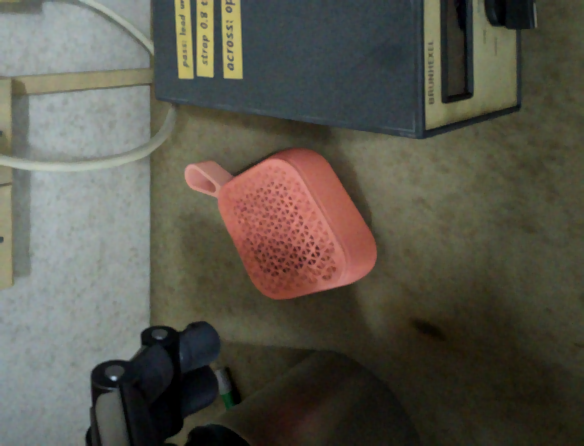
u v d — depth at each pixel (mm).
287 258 292
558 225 215
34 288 407
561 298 214
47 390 417
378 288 283
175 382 130
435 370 259
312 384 279
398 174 272
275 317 347
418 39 164
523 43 223
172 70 273
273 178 300
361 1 180
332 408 262
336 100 189
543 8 217
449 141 250
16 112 392
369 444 251
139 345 475
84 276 435
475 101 192
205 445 135
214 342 137
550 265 217
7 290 393
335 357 302
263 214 308
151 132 467
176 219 438
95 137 437
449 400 253
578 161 209
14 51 389
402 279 272
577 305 210
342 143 300
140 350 131
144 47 466
